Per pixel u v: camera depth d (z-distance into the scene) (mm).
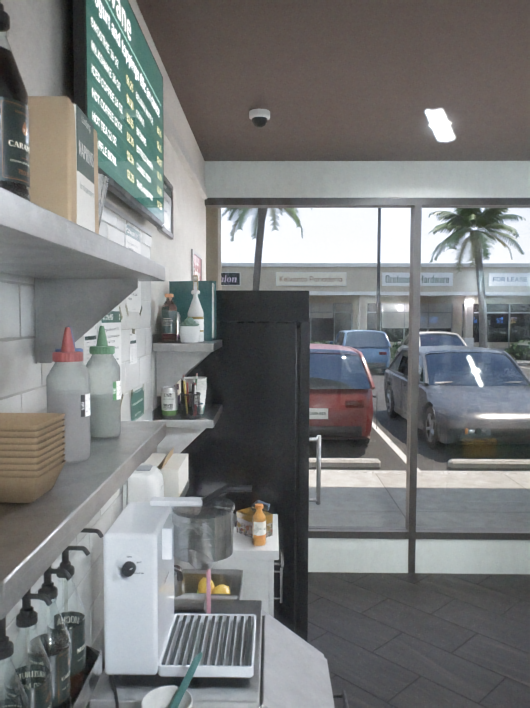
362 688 2984
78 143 875
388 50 2446
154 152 2091
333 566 4341
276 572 2813
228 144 3785
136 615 1441
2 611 509
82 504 723
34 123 836
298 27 2255
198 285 2631
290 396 2893
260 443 2908
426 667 3165
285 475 2915
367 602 3885
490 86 2823
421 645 3377
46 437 733
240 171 4191
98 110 1416
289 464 2912
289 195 4195
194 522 1480
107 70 1491
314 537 4326
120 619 1443
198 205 3874
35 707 1002
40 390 1227
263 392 2894
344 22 2216
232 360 2888
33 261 831
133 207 1843
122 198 1704
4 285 1059
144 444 1073
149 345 2321
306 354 2880
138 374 2131
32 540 603
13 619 1105
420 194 4180
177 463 2166
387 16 2170
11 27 1090
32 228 567
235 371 2890
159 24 2235
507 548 4313
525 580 4222
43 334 1204
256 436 2907
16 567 539
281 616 2956
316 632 3513
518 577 4267
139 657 1447
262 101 3029
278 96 2960
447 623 3621
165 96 2662
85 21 1316
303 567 2940
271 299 2868
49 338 1204
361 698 2905
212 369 2892
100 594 1666
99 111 1424
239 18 2188
